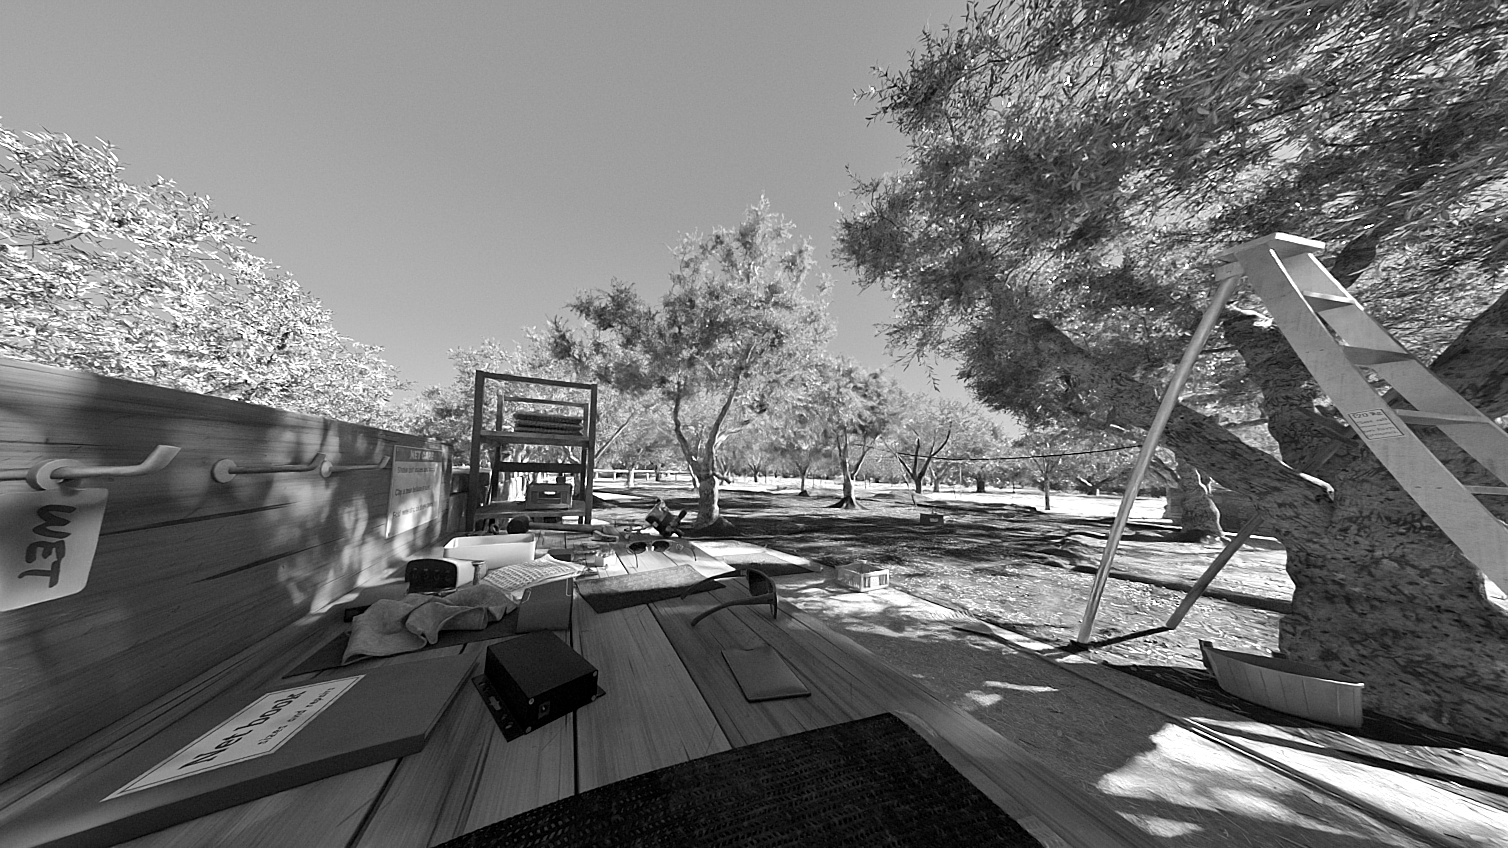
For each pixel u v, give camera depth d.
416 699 0.368
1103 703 2.066
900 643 2.491
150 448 0.394
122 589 0.389
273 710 0.370
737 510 10.182
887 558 4.936
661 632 0.534
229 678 0.456
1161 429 2.401
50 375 0.339
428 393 18.289
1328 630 2.584
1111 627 3.100
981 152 2.241
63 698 0.371
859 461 12.338
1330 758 1.965
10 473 0.304
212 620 0.469
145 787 0.309
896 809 0.278
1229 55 1.904
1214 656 2.358
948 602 3.332
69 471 0.310
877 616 2.922
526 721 0.337
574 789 0.288
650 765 0.305
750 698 0.383
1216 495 11.924
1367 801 1.758
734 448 19.462
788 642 0.516
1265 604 4.092
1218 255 2.199
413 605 0.539
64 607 0.359
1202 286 4.901
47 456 0.339
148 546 0.401
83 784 0.321
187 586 0.438
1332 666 2.530
